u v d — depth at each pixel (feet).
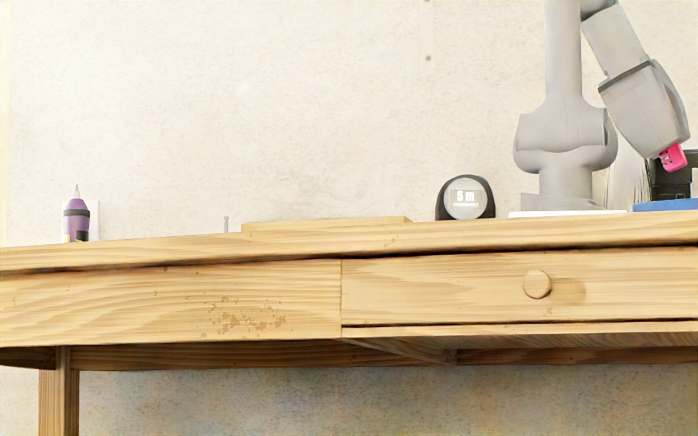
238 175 8.083
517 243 4.877
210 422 8.155
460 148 7.499
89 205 8.488
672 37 6.986
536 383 7.316
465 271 5.069
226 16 8.120
